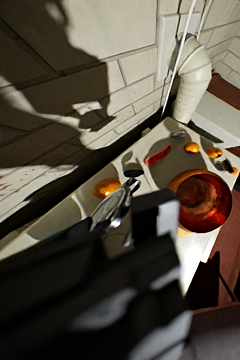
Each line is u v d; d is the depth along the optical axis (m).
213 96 0.635
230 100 0.636
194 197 0.388
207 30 0.322
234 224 1.210
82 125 0.232
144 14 0.159
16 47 0.099
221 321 0.631
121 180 0.339
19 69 0.110
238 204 1.314
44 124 0.170
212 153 0.421
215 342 0.557
